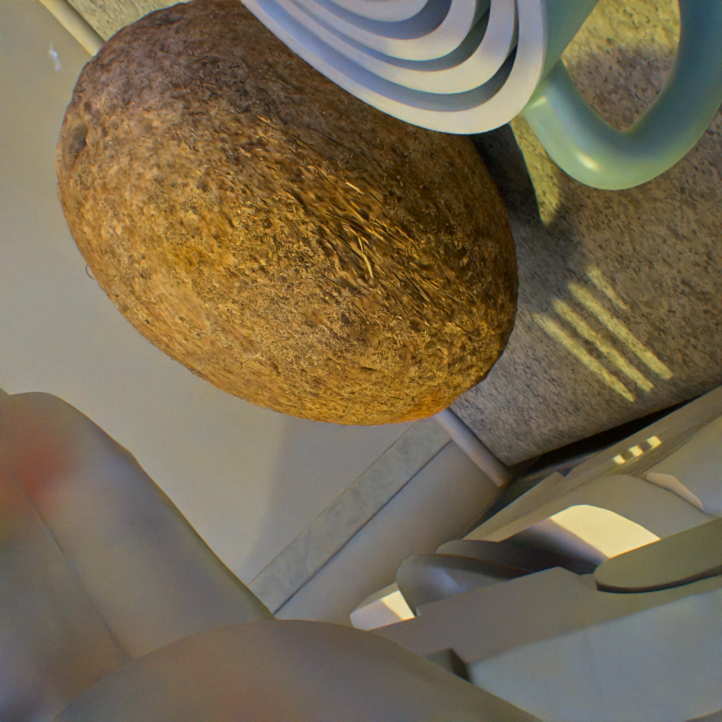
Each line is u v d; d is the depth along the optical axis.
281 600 0.626
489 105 0.272
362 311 0.413
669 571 0.190
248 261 0.403
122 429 0.627
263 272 0.404
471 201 0.428
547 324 0.513
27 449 0.193
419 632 0.189
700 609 0.182
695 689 0.183
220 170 0.398
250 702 0.131
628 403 0.511
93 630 0.163
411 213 0.410
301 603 0.630
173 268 0.409
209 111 0.399
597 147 0.270
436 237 0.417
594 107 0.398
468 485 0.652
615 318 0.473
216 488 0.631
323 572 0.634
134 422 0.629
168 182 0.401
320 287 0.406
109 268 0.422
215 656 0.143
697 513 0.289
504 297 0.447
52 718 0.154
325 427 0.644
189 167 0.399
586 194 0.433
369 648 0.145
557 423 0.567
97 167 0.411
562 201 0.446
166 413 0.632
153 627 0.163
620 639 0.180
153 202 0.403
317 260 0.403
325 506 0.639
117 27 0.617
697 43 0.279
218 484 0.632
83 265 0.635
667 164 0.275
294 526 0.635
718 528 0.201
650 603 0.182
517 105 0.265
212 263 0.405
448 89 0.283
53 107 0.644
